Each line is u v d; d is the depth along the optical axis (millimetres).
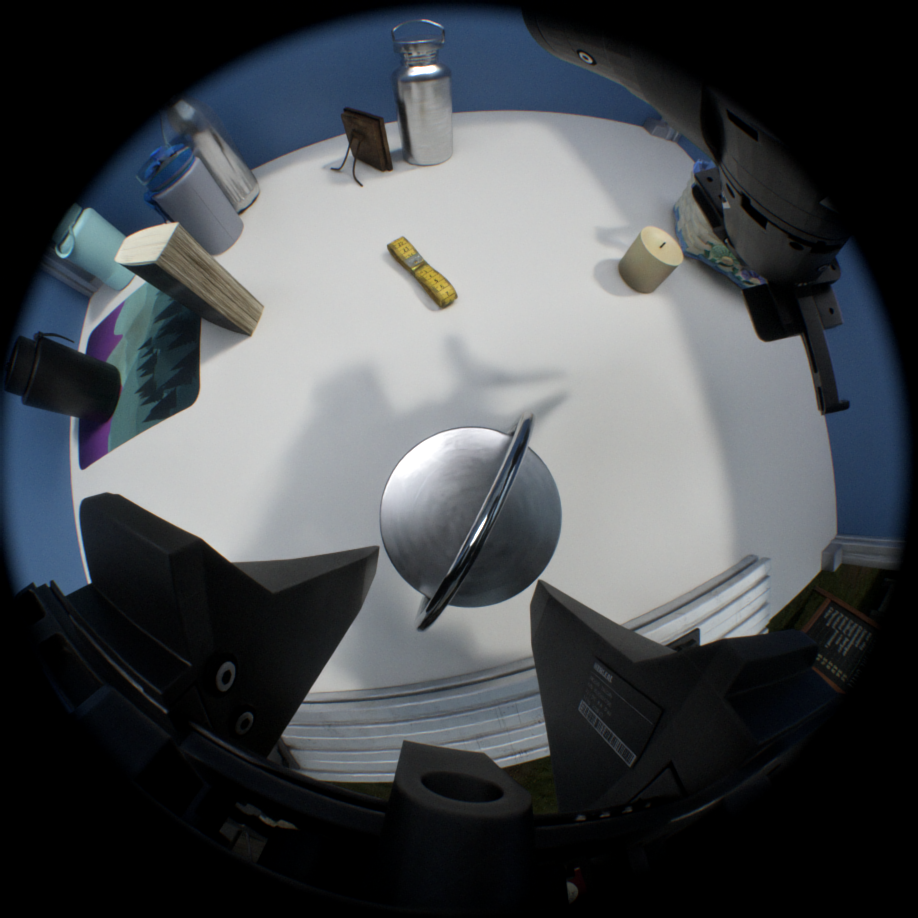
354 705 270
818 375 81
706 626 266
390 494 103
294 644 58
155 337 333
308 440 322
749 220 58
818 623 922
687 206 280
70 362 212
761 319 107
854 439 255
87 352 336
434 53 161
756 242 67
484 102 343
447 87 217
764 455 319
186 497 318
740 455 319
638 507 316
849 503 276
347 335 330
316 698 288
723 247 260
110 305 344
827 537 308
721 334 331
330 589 72
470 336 329
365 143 302
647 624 291
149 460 322
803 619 1131
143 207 284
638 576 311
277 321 332
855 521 258
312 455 321
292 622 57
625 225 342
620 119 362
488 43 200
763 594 267
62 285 244
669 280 336
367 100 299
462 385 325
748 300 110
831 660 650
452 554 101
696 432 321
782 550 309
